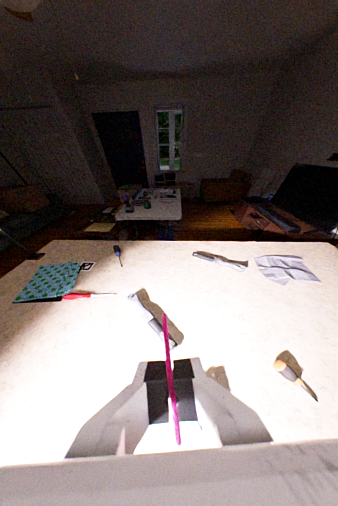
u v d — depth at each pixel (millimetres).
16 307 507
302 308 473
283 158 2009
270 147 2297
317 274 596
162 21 1232
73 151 2596
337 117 1342
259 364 355
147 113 2564
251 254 719
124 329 434
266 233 1569
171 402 62
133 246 810
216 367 352
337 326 424
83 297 520
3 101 2090
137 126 2720
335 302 488
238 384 326
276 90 2193
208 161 3135
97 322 454
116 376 344
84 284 587
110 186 3725
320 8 1164
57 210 2514
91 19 1191
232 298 512
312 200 1287
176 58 1739
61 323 455
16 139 2496
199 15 1189
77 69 1897
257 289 542
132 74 2067
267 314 460
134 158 3175
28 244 2049
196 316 461
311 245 769
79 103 2474
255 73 2138
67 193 3315
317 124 1533
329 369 343
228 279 587
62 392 323
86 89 2370
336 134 1347
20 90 2000
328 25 1333
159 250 771
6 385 336
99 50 1557
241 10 1158
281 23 1294
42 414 297
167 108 2550
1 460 253
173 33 1364
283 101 2040
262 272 607
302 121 1719
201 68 1974
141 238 2098
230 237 2050
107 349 391
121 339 411
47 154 2662
